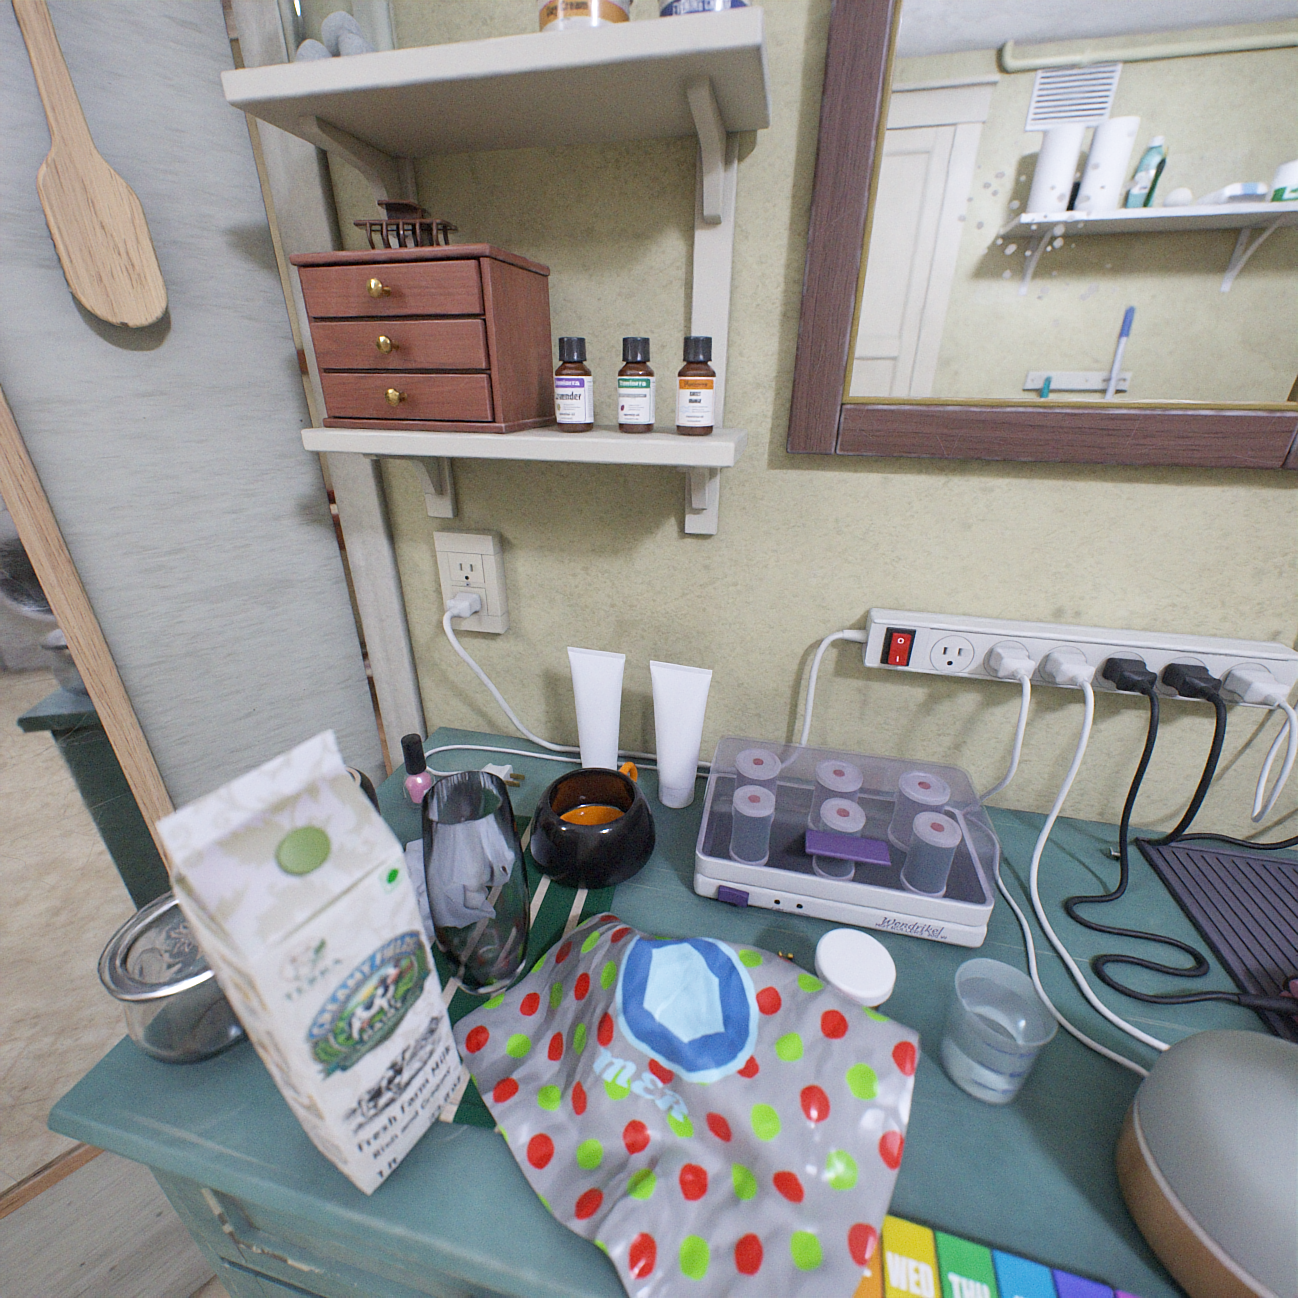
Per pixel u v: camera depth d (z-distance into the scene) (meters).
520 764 0.684
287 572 0.663
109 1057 0.390
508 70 0.362
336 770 0.268
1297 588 0.494
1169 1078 0.302
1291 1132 0.258
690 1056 0.331
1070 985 0.439
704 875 0.494
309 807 0.253
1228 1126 0.271
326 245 0.548
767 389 0.526
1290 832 0.577
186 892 0.247
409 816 0.603
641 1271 0.287
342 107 0.410
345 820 0.260
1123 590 0.525
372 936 0.265
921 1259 0.284
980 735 0.610
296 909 0.236
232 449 0.594
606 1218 0.300
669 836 0.579
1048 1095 0.372
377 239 0.551
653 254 0.504
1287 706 0.456
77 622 0.539
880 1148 0.299
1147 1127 0.305
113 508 0.544
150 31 0.475
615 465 0.585
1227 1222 0.263
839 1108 0.310
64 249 0.451
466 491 0.634
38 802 0.563
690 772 0.600
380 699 0.769
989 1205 0.323
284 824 0.245
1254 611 0.508
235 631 0.644
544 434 0.466
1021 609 0.551
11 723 0.533
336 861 0.251
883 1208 0.290
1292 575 0.491
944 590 0.560
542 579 0.655
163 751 0.629
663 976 0.358
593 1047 0.355
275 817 0.244
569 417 0.472
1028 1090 0.375
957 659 0.550
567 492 0.608
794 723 0.655
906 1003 0.426
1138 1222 0.308
